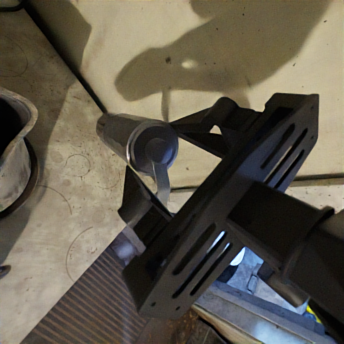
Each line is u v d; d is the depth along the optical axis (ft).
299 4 0.546
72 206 1.185
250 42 0.666
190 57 0.822
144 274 0.315
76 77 1.397
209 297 4.459
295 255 0.233
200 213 0.282
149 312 0.300
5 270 0.773
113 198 1.358
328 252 0.223
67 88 1.227
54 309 3.442
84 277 3.793
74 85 1.256
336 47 0.558
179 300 0.343
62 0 1.017
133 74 1.068
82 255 1.196
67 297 3.579
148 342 4.566
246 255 7.584
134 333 4.344
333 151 0.740
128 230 4.493
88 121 1.294
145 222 0.372
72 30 1.115
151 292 0.282
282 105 0.369
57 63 1.203
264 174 0.344
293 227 0.262
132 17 0.854
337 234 0.225
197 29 0.735
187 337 5.331
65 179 1.174
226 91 0.830
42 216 1.082
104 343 3.926
